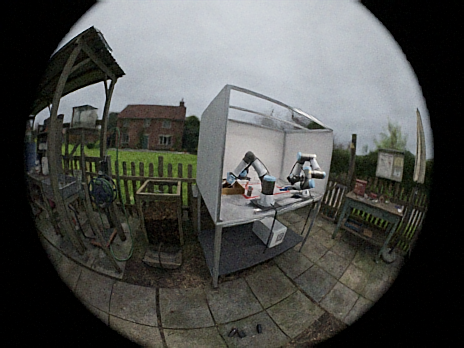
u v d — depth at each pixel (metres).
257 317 0.418
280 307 0.487
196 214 1.507
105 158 0.859
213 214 0.671
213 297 0.651
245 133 1.504
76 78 0.537
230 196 1.044
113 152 8.911
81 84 0.784
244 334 0.229
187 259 1.103
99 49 0.447
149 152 11.610
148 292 0.511
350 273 0.533
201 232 1.380
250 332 0.256
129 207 1.572
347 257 0.818
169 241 1.295
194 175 4.850
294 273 0.890
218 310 0.507
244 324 0.352
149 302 0.405
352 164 1.587
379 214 0.683
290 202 0.895
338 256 0.918
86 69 0.583
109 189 0.837
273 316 0.399
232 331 0.271
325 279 0.650
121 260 0.715
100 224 1.066
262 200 0.830
